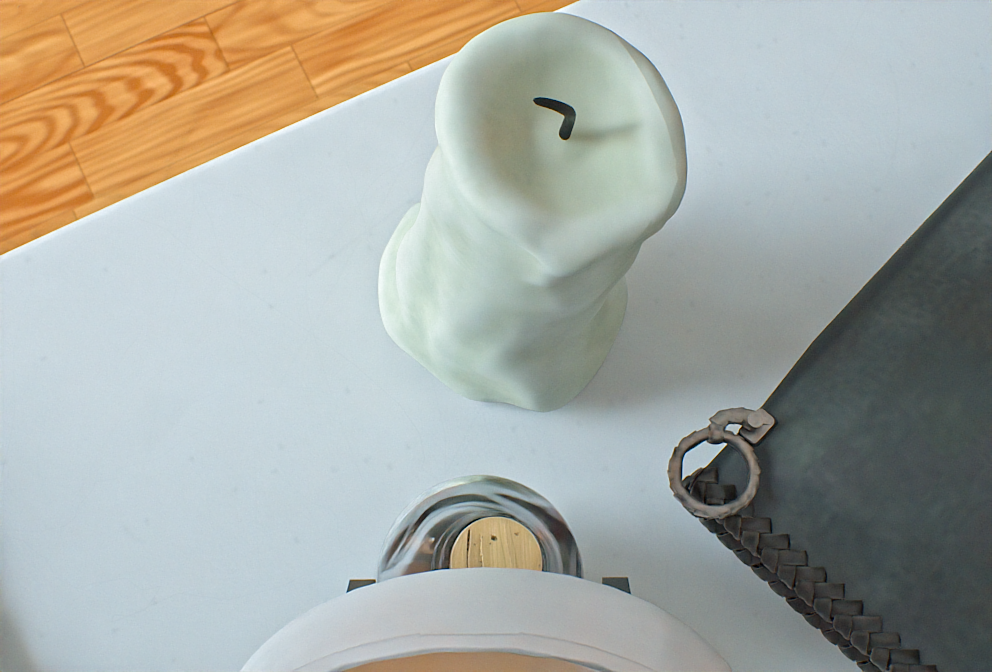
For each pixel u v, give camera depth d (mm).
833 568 320
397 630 174
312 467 338
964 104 375
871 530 318
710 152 365
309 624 185
